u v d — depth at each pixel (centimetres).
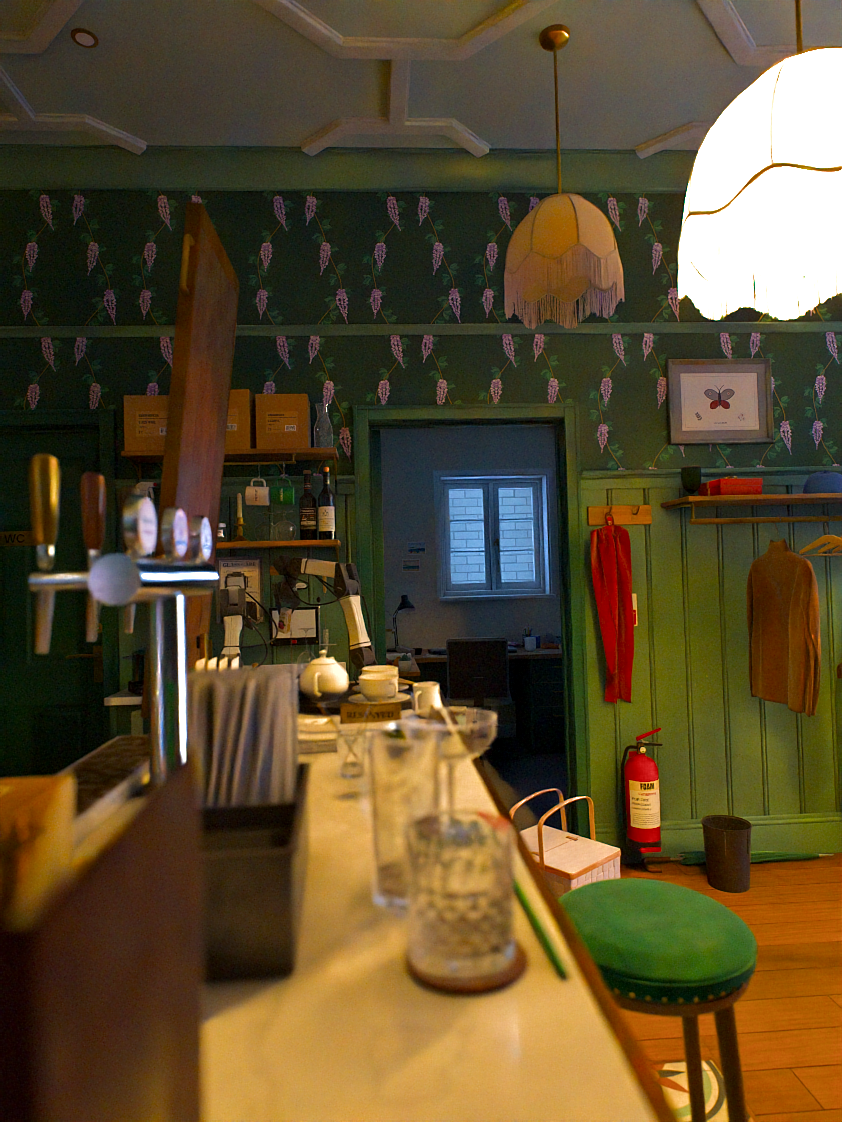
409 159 322.0
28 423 314.0
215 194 324.1
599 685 328.0
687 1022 129.8
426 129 300.3
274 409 303.5
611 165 329.6
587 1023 46.5
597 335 332.9
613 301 256.3
